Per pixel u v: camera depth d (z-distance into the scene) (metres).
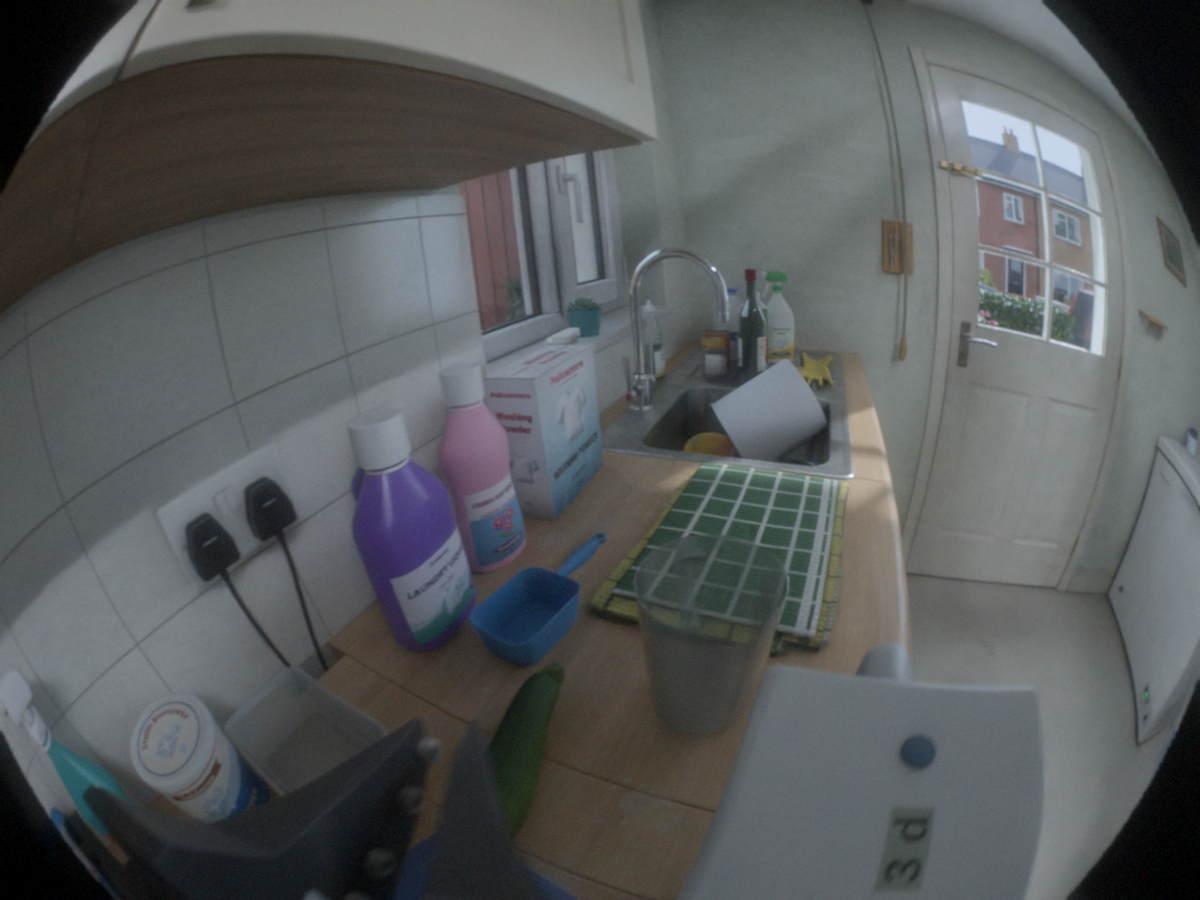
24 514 0.150
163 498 0.303
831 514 0.603
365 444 0.405
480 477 0.558
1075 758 0.598
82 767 0.113
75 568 0.206
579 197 1.011
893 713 0.106
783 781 0.096
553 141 0.392
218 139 0.154
